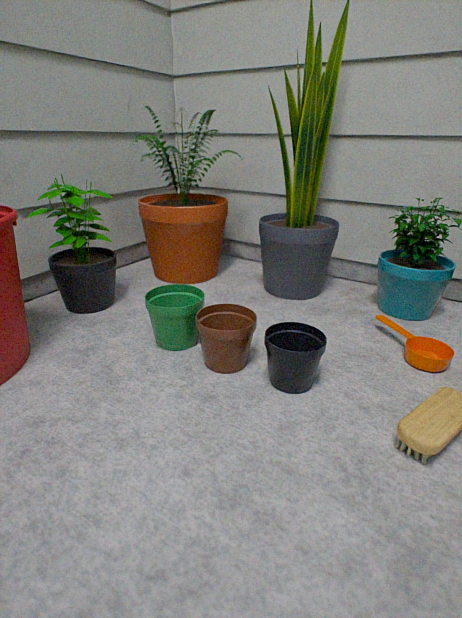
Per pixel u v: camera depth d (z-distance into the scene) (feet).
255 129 3.522
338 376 2.133
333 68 2.711
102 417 1.803
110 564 1.191
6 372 2.035
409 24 2.655
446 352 2.248
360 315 2.859
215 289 3.303
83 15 2.864
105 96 3.198
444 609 1.089
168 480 1.481
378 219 3.243
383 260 2.746
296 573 1.173
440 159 2.850
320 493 1.436
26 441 1.658
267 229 2.915
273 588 1.134
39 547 1.237
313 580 1.155
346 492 1.441
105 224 3.528
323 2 2.894
